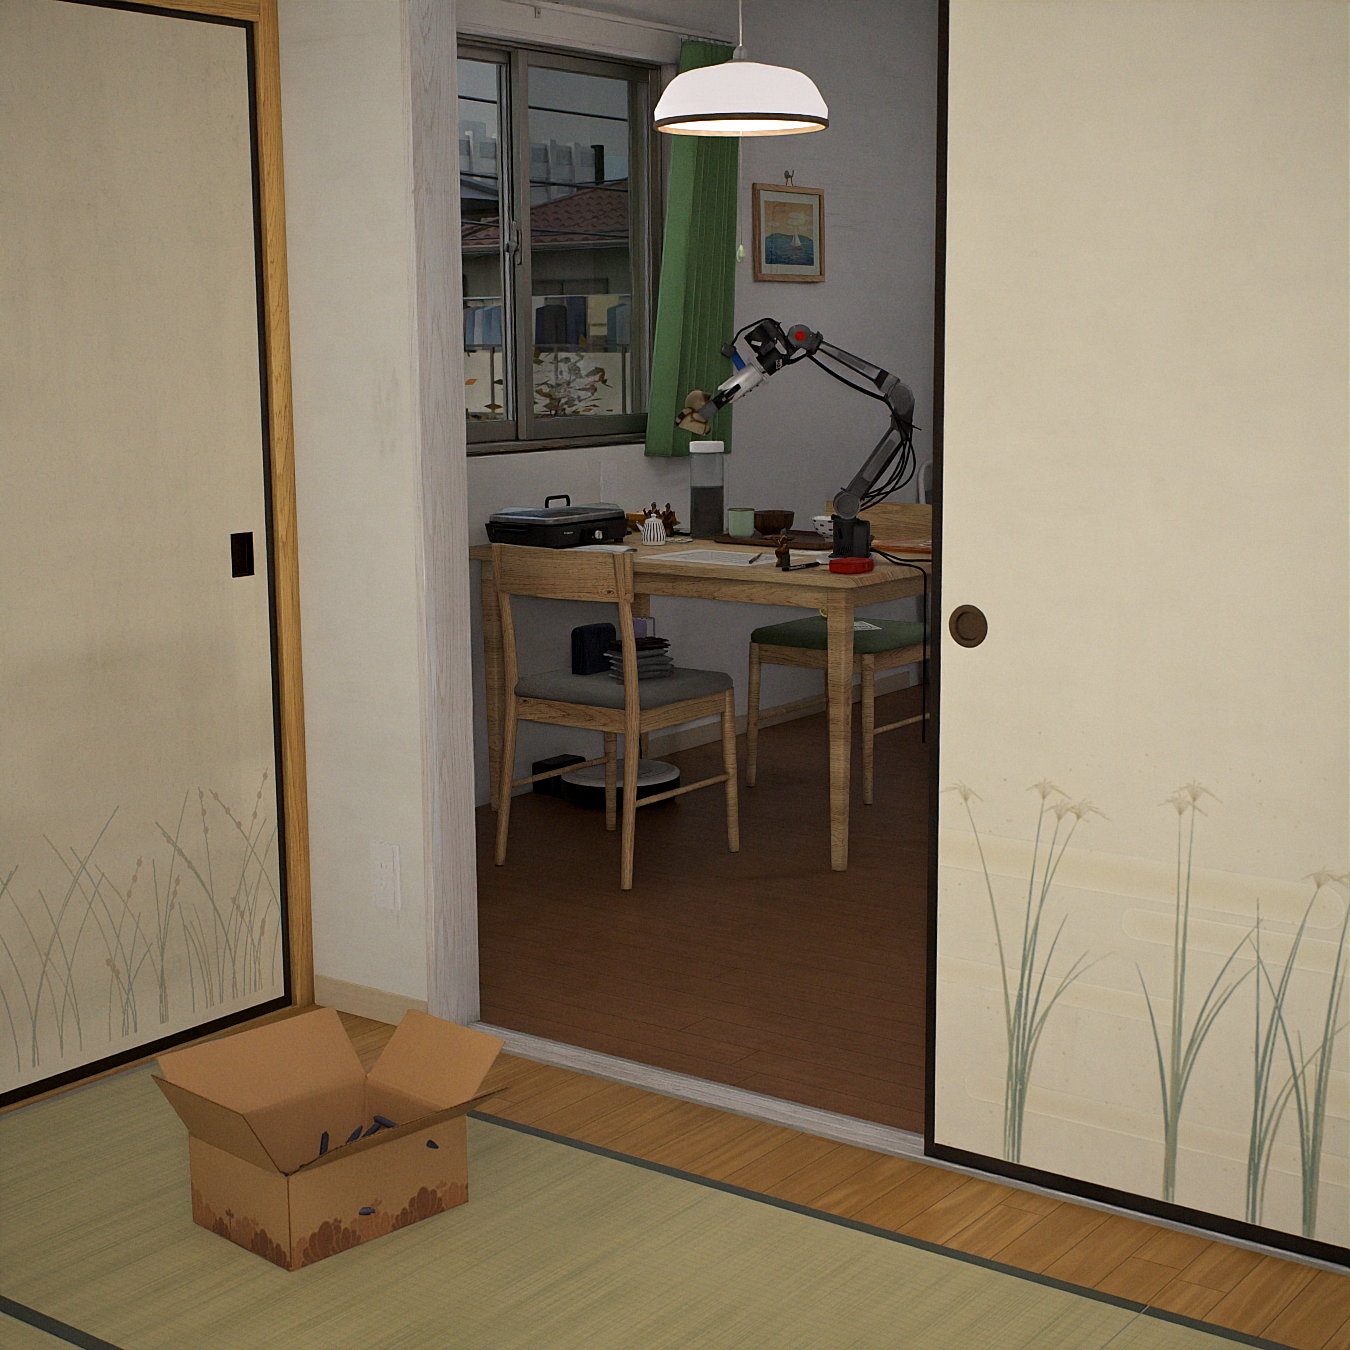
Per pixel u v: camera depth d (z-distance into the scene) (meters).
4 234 3.215
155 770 3.550
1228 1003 2.816
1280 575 2.692
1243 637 2.733
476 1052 3.036
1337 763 2.680
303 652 3.781
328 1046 3.119
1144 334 2.759
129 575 3.468
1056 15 2.772
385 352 3.557
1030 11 2.794
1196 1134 2.870
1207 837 2.801
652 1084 3.456
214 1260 2.810
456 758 3.671
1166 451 2.762
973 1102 3.081
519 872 4.822
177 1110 2.868
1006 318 2.876
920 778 5.802
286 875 3.818
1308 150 2.596
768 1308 2.660
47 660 3.351
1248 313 2.670
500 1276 2.756
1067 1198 2.991
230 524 3.635
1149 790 2.843
